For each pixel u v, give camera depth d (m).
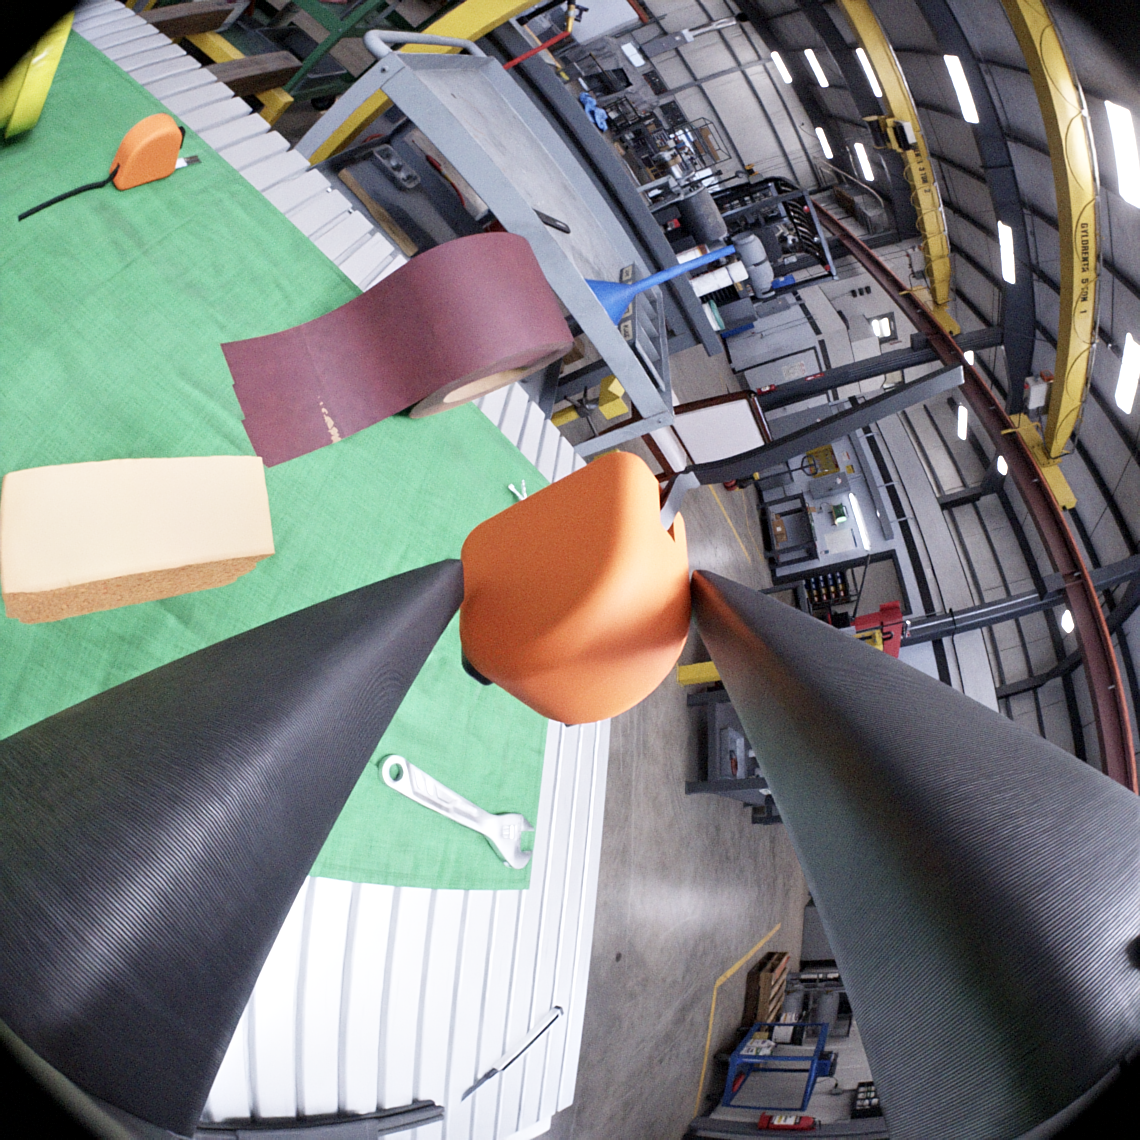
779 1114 1.705
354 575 0.365
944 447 12.515
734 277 1.334
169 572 0.171
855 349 11.224
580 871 0.516
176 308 0.242
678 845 2.474
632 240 1.272
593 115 1.253
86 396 0.182
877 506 7.145
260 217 0.308
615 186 1.091
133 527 0.150
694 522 4.139
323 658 0.057
